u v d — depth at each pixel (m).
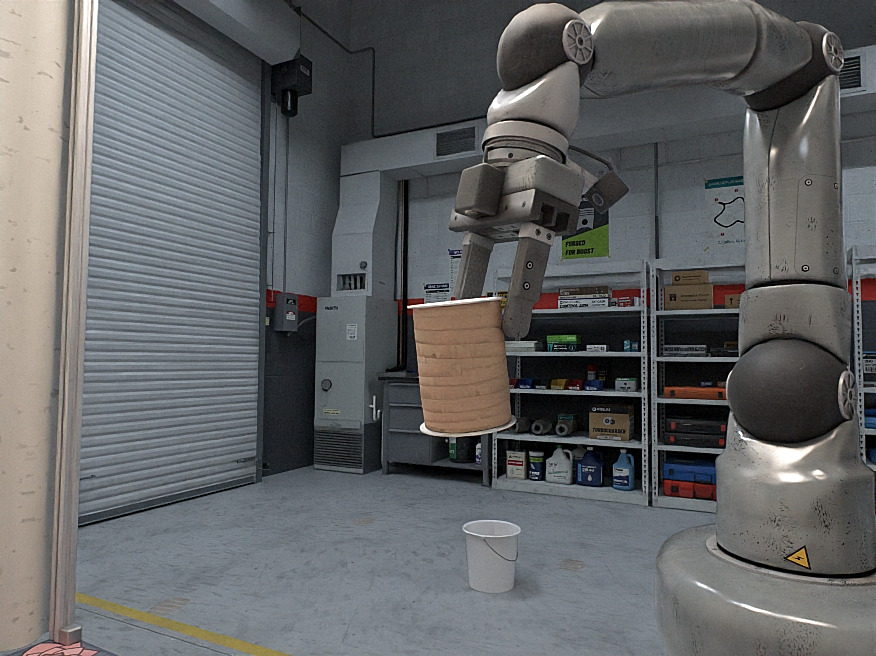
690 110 4.577
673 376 4.919
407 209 6.101
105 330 3.876
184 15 4.572
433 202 6.017
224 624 2.335
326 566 3.001
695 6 0.550
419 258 6.057
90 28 0.774
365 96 6.461
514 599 2.605
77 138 0.755
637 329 5.066
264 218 5.146
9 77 0.729
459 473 5.516
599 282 5.229
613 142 5.027
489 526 2.915
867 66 4.079
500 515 4.024
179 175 4.434
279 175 5.517
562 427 4.781
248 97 5.131
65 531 0.732
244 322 4.991
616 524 3.826
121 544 3.327
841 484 0.578
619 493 4.417
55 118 0.766
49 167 0.756
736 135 4.797
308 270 5.878
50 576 0.757
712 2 0.573
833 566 0.574
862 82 4.082
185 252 4.464
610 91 0.519
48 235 0.753
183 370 4.413
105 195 3.905
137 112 4.136
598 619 2.410
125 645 2.157
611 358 5.150
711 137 4.880
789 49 0.621
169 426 4.283
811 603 0.530
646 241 5.069
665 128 4.716
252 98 5.177
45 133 0.751
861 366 3.789
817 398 0.597
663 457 4.855
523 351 4.880
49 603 0.755
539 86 0.448
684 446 4.273
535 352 4.761
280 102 5.527
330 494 4.608
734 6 0.584
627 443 4.409
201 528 3.654
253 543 3.365
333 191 6.272
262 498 4.456
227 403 4.782
